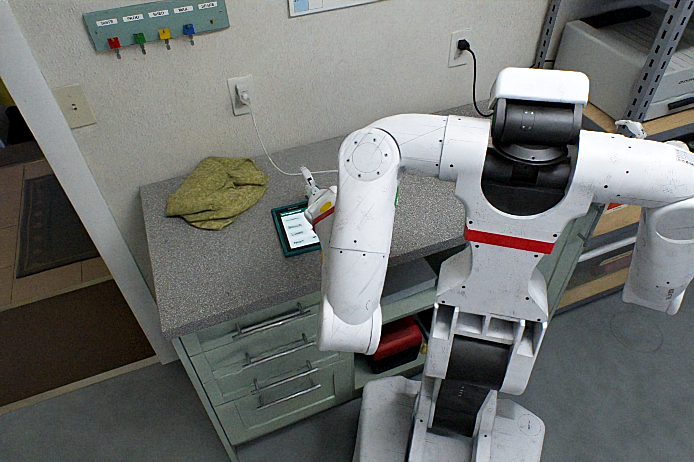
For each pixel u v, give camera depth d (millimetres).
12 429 1880
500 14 1562
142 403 1940
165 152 1444
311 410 1716
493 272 846
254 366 1405
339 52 1441
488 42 1616
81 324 2206
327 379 1629
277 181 1458
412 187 1425
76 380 2016
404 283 1595
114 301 2290
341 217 747
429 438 1399
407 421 1479
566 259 1683
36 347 2128
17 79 1160
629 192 701
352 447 1803
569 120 694
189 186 1359
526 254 806
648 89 1343
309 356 1494
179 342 1213
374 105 1612
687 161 683
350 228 735
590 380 1963
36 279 2394
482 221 789
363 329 760
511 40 1645
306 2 1298
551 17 1589
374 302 758
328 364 1552
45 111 1230
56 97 1229
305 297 1296
